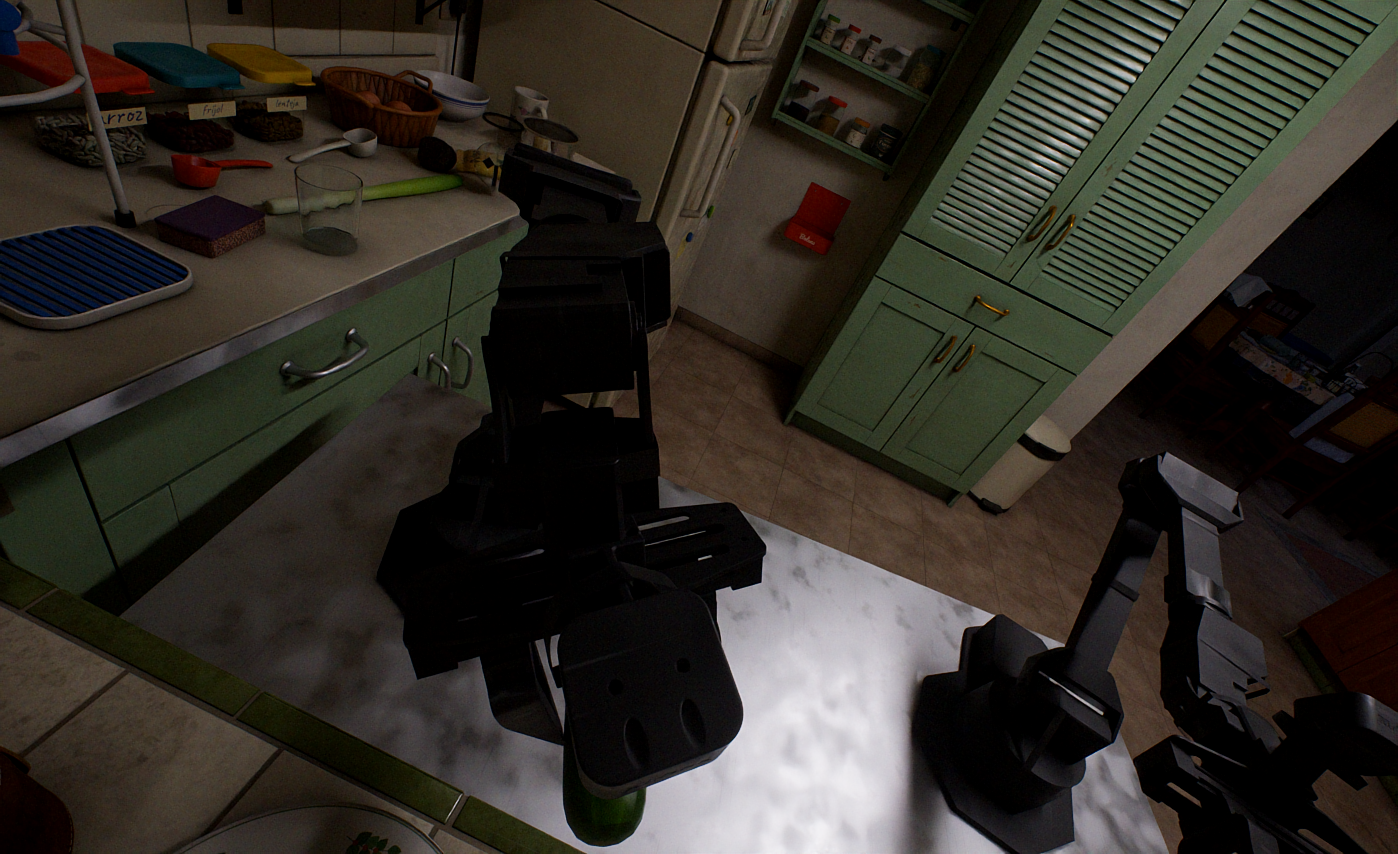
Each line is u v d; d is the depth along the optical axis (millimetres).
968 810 650
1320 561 3559
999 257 1919
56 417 490
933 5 1896
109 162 636
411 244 873
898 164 2258
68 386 508
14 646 351
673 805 553
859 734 681
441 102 1236
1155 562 2799
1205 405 4228
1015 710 661
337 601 579
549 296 201
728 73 1370
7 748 319
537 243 248
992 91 1695
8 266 562
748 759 612
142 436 612
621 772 151
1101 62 1602
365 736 505
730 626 727
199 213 701
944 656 821
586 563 209
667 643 174
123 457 603
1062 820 684
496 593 238
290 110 934
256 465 794
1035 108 1693
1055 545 2582
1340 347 5731
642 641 173
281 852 316
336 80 1097
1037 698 642
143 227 690
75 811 311
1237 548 3259
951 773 677
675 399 2351
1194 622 540
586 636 172
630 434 246
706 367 2622
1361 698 370
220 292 657
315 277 736
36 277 561
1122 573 702
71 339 543
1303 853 378
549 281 206
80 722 337
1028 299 1962
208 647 511
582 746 153
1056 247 1859
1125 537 718
